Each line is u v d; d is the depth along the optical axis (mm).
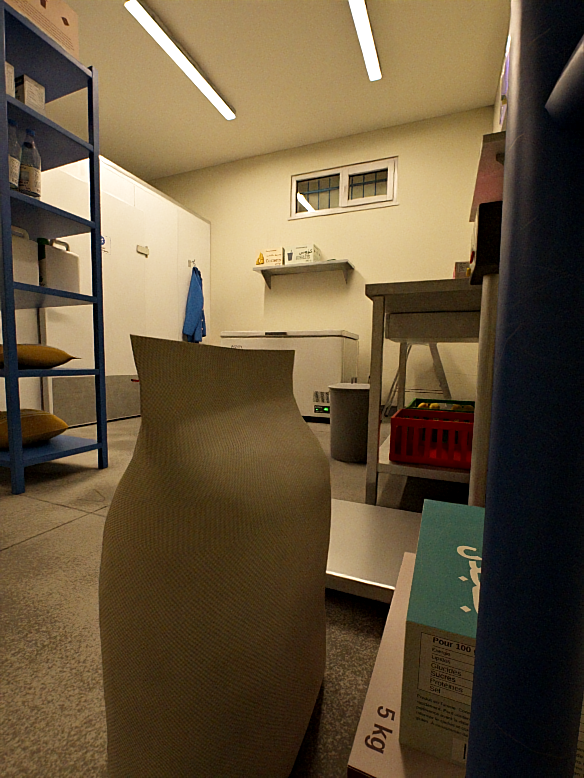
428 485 1706
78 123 3667
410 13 2436
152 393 356
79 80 1697
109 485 1623
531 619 82
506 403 85
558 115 72
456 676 292
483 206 747
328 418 3359
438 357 3232
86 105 3399
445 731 299
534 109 77
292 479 466
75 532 1178
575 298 74
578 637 81
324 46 2719
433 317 1674
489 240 748
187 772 359
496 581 89
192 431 388
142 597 349
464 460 1288
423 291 1218
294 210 4134
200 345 425
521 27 79
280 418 568
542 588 81
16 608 813
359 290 3905
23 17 1395
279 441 514
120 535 361
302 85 3120
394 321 1742
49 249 1670
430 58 2804
